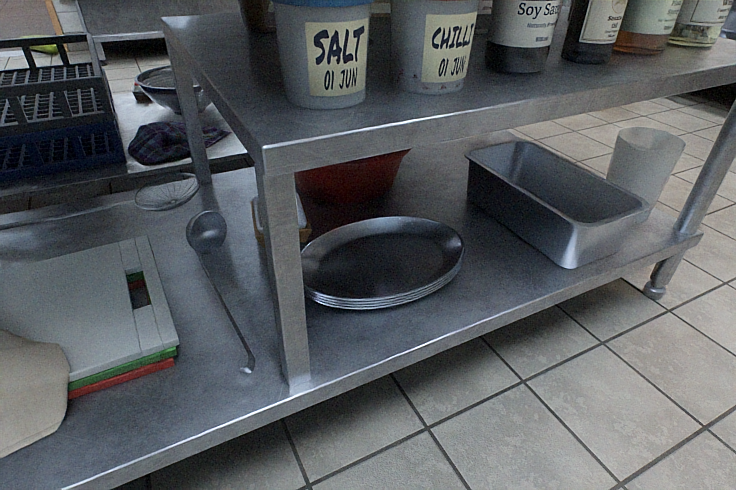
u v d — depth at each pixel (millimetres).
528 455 693
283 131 409
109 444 515
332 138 407
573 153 1594
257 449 692
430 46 469
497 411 754
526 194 796
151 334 602
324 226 883
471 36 486
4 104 1100
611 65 619
